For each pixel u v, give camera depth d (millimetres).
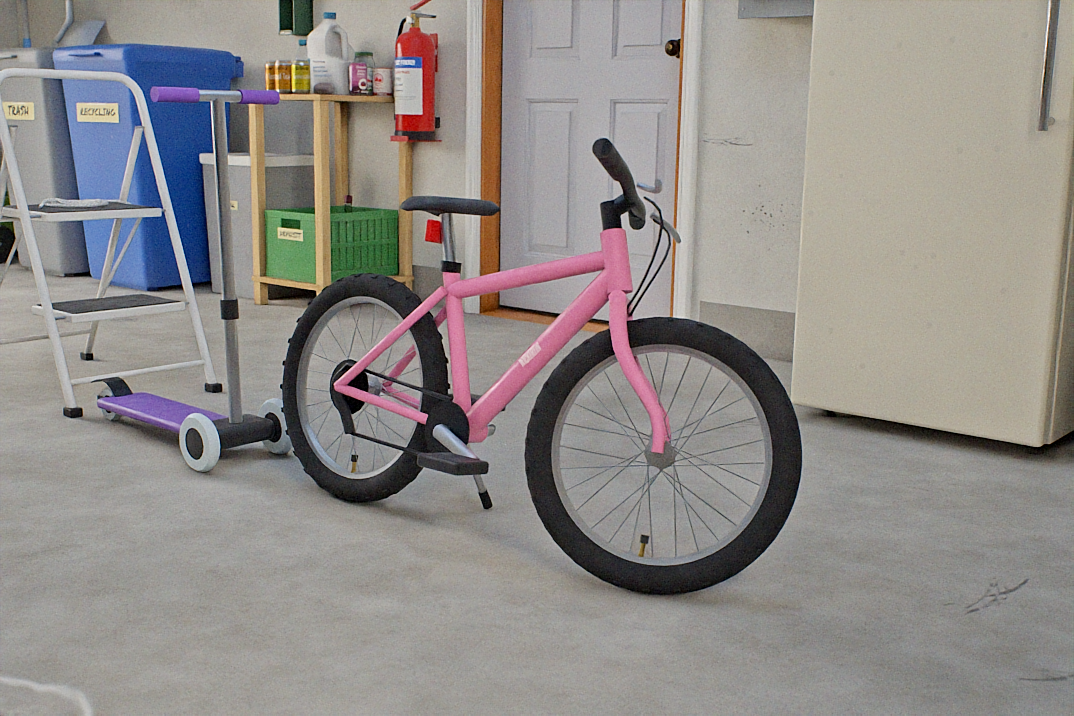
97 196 4975
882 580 1960
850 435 2866
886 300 2800
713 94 3788
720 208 3828
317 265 4398
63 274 5322
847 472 2562
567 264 1993
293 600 1836
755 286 3786
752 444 2770
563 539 1897
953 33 2621
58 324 4148
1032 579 1976
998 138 2591
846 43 2777
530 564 2002
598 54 4160
